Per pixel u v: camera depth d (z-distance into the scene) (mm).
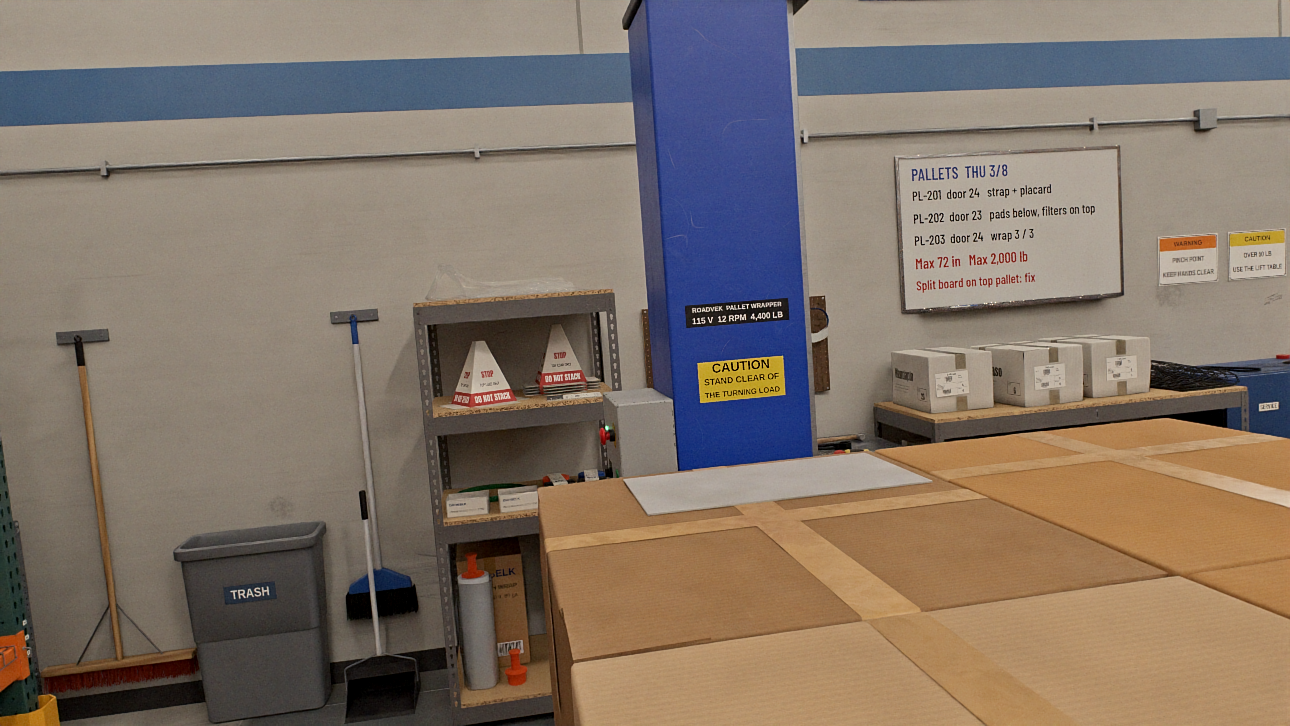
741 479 1152
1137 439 1232
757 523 945
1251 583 676
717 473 1199
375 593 3675
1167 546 775
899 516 934
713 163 1925
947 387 3789
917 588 718
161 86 3634
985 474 1090
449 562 3906
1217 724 479
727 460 1981
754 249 1956
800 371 1996
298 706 3669
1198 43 4451
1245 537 783
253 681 3626
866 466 1174
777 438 1998
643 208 2117
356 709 3661
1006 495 986
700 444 1967
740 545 872
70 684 3699
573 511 1058
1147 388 3937
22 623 2833
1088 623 625
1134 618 627
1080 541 807
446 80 3830
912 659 587
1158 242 4492
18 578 2833
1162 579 698
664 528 952
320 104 3747
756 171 1943
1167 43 4420
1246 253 4587
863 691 548
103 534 3665
